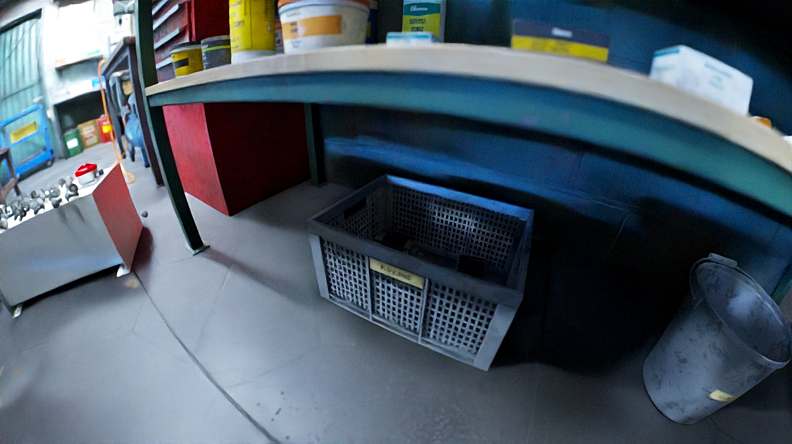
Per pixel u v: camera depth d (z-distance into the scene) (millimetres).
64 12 1136
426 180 957
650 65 484
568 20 538
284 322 519
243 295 569
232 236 776
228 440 291
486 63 153
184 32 561
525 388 413
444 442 334
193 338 441
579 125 148
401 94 194
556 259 763
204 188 901
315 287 620
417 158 935
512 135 750
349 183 1135
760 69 293
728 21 300
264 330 493
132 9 1112
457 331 436
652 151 131
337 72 211
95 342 347
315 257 521
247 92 274
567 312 575
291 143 1060
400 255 406
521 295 338
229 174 835
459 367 456
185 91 347
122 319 426
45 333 285
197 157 828
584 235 769
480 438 339
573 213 760
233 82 278
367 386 415
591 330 522
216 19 597
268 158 975
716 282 349
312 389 399
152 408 289
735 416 235
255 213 914
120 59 852
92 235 469
